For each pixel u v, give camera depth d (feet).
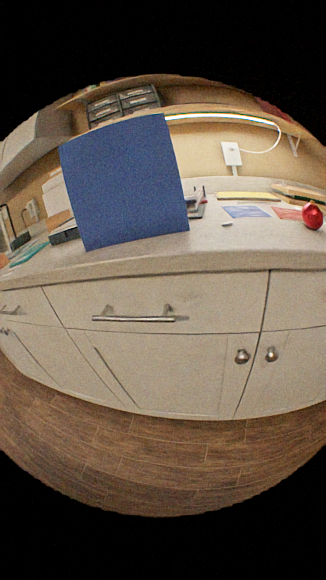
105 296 1.300
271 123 1.078
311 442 1.379
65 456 2.217
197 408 2.233
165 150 0.855
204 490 1.501
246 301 1.085
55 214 2.403
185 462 2.118
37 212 3.096
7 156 1.380
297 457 1.277
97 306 1.378
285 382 1.578
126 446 2.514
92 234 1.167
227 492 1.298
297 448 1.499
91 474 1.924
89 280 1.246
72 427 2.857
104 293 1.285
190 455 2.220
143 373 1.873
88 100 1.278
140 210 1.080
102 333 1.564
